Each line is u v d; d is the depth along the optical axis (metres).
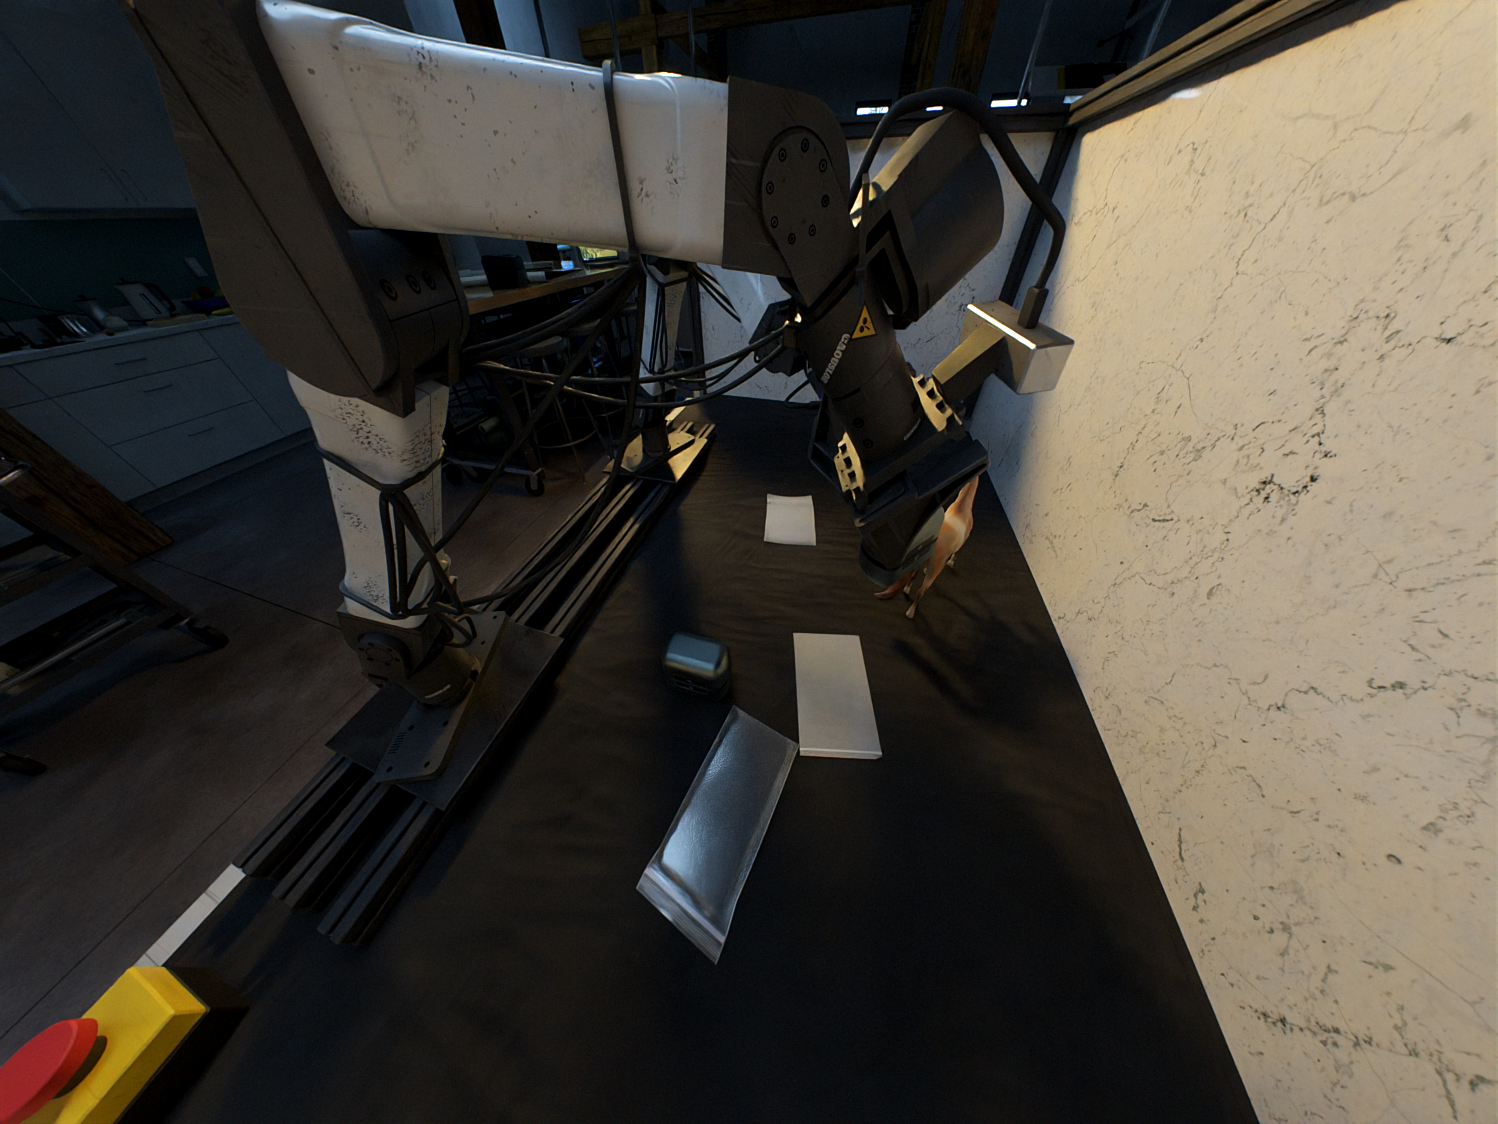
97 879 0.913
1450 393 0.186
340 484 0.219
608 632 0.505
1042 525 0.564
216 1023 0.239
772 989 0.265
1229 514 0.293
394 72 0.124
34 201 1.849
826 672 0.456
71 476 1.669
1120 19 6.309
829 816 0.345
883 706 0.422
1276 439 0.266
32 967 0.794
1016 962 0.270
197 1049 0.231
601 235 0.163
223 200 0.125
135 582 1.234
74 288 2.123
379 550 0.254
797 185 0.149
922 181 0.168
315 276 0.142
